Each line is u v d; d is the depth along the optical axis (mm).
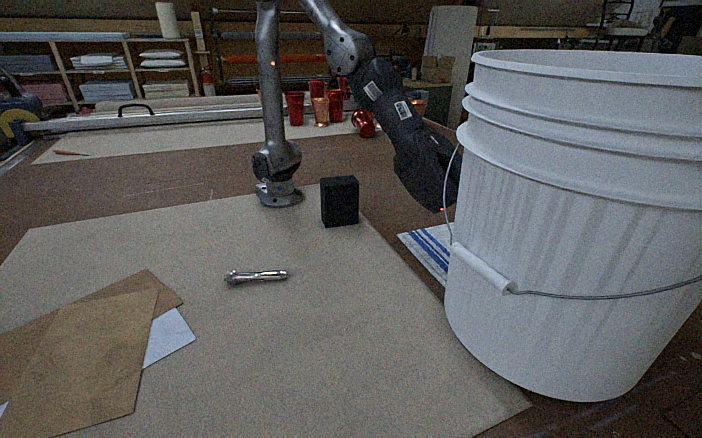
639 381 426
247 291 557
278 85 708
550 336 359
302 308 526
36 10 4006
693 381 427
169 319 500
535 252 329
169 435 361
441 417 382
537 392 404
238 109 1440
